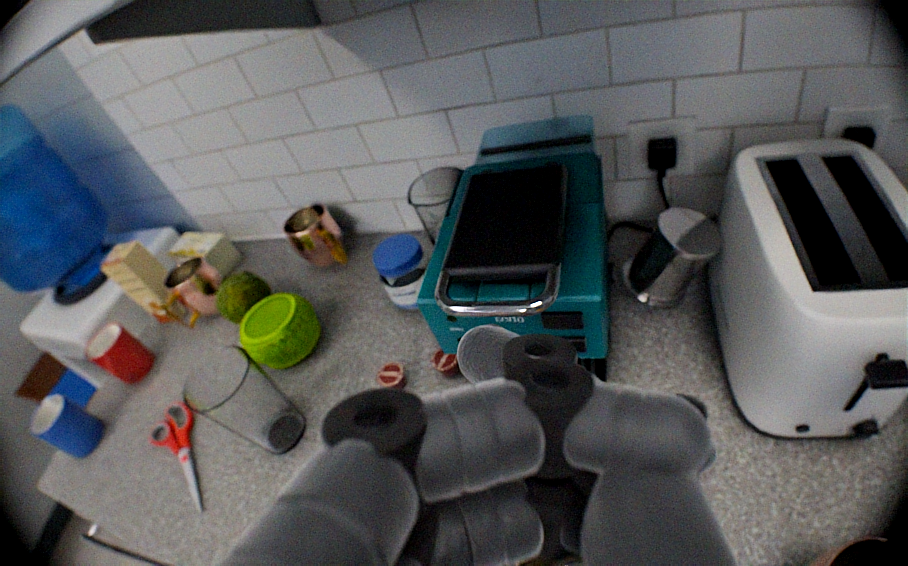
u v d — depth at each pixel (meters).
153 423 0.680
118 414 0.718
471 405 0.097
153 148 0.839
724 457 0.423
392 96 0.634
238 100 0.703
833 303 0.305
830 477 0.376
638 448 0.090
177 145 0.817
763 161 0.425
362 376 0.629
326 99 0.664
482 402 0.098
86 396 1.340
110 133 0.851
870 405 0.340
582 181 0.399
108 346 0.763
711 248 0.475
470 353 0.158
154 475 0.608
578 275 0.326
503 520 0.106
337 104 0.666
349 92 0.645
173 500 0.570
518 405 0.098
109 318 0.842
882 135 0.476
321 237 0.767
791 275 0.332
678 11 0.460
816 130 0.510
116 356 0.713
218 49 0.637
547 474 0.102
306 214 0.823
